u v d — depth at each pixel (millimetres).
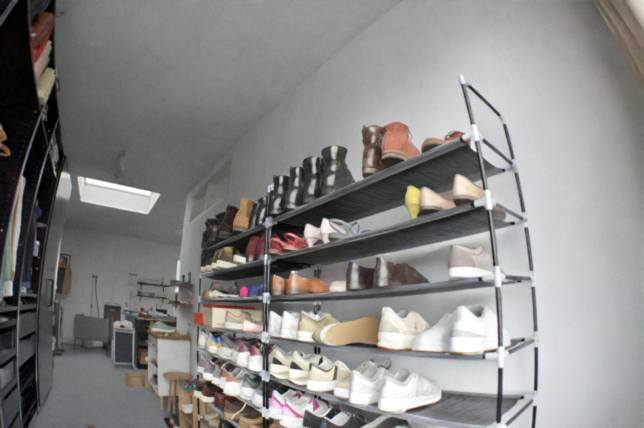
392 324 793
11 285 1393
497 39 1000
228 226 1819
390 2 1477
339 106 1743
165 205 4709
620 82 632
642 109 578
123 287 6539
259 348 1443
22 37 873
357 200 1145
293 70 2031
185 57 1843
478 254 688
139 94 2153
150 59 1816
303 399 1099
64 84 1888
